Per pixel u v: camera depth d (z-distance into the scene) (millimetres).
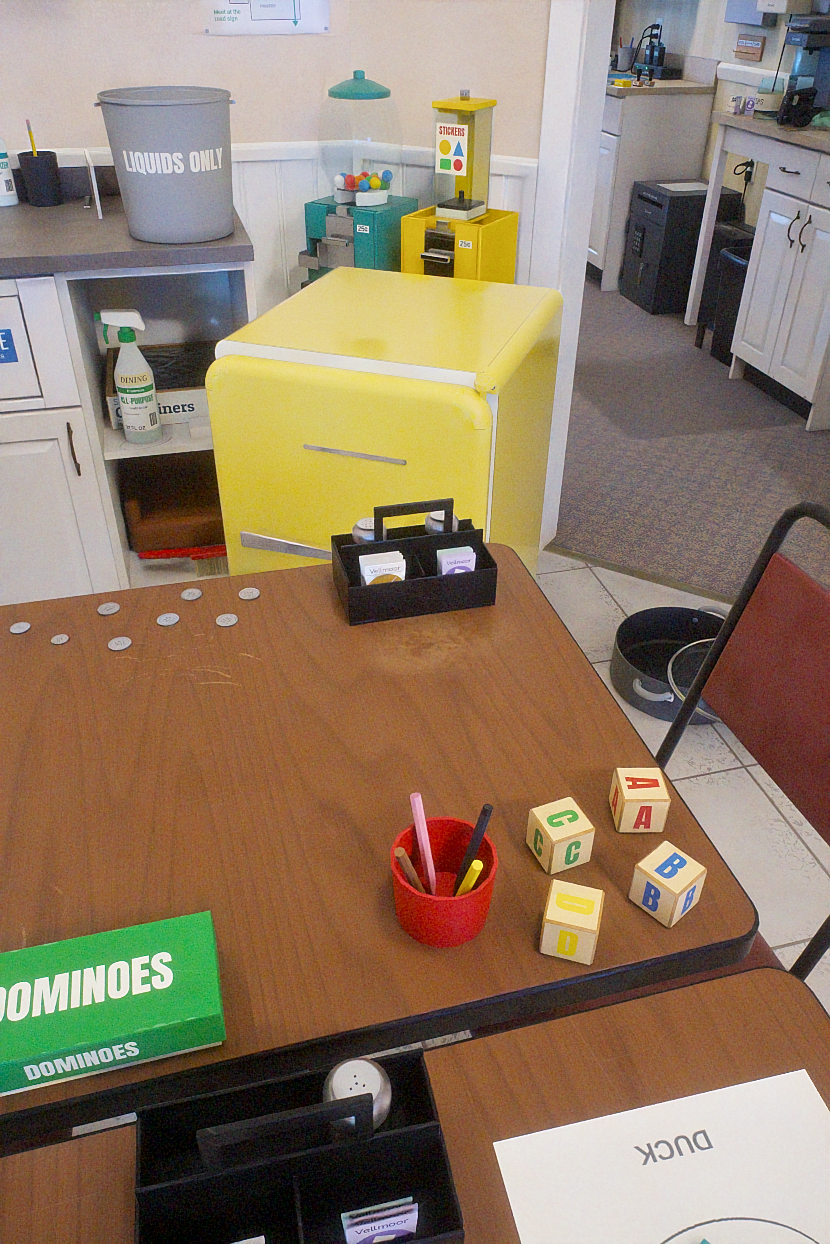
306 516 1558
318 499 1530
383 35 2049
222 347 1495
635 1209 542
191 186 1711
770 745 1083
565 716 899
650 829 775
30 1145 843
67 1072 590
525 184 2042
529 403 1624
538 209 2054
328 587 1081
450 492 1440
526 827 783
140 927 648
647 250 4326
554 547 2608
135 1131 576
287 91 2117
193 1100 533
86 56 1983
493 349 1459
